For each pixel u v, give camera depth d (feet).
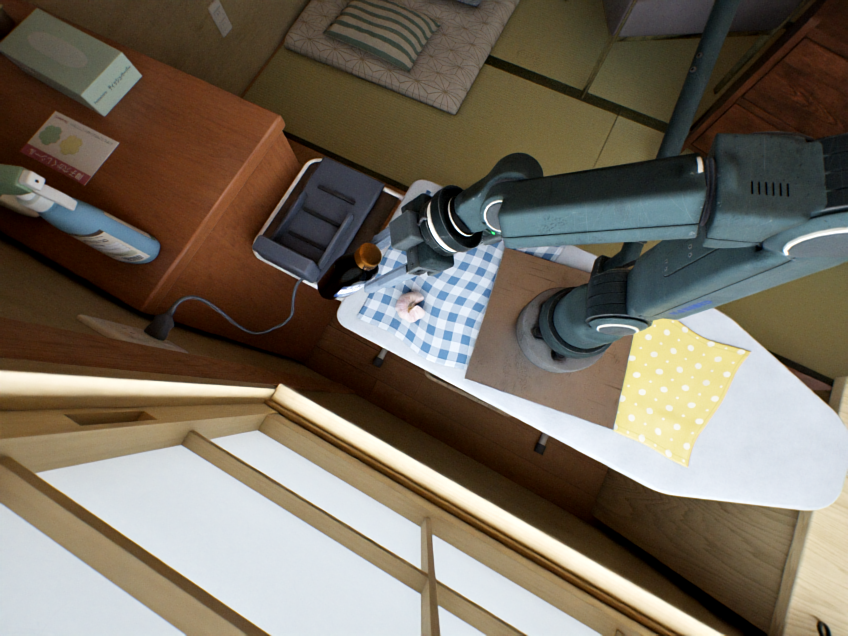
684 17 4.404
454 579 1.199
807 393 1.995
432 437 4.372
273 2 5.574
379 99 5.724
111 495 0.737
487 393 2.044
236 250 2.445
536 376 2.016
